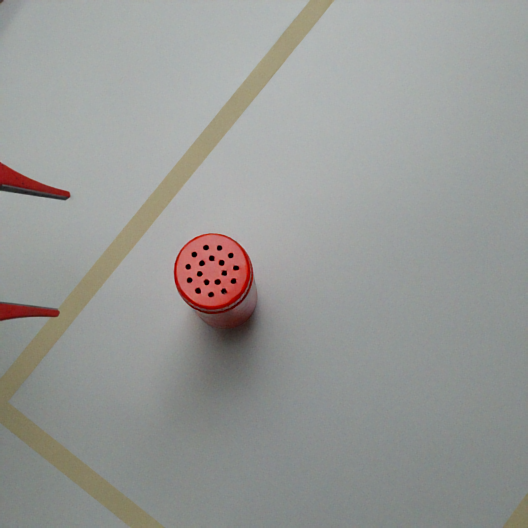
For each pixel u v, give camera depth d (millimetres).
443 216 770
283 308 759
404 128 780
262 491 739
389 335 756
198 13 795
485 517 735
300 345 755
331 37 792
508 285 761
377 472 740
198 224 769
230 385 751
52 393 750
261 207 771
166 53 790
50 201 772
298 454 743
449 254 765
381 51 790
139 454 743
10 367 753
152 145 779
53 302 760
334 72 787
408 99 784
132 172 776
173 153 778
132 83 786
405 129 780
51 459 742
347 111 782
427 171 775
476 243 766
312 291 761
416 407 748
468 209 770
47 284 763
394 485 739
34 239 768
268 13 795
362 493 738
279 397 749
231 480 740
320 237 767
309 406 748
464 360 753
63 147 779
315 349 754
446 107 783
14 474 741
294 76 787
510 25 793
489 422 746
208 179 775
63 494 739
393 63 788
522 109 782
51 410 748
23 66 789
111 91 786
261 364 753
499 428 745
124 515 736
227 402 749
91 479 740
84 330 757
